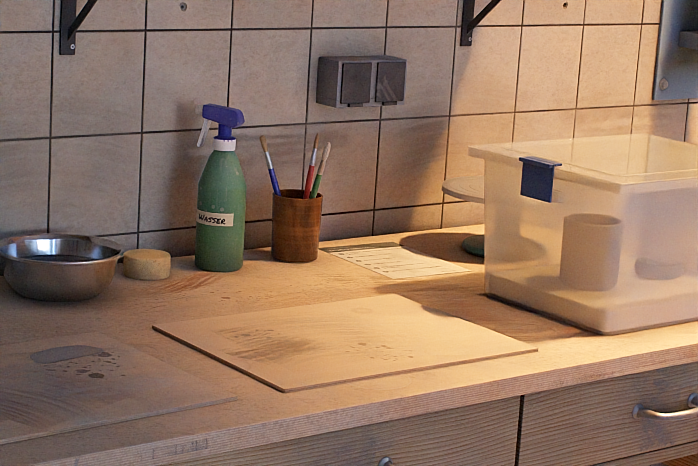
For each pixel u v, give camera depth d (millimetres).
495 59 2965
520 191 2372
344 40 2754
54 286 2283
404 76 2770
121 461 1774
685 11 3226
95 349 2091
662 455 2363
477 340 2240
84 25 2460
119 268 2521
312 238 2621
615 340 2301
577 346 2260
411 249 2762
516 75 3003
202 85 2605
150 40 2533
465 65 2925
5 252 2366
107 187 2539
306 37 2707
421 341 2218
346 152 2804
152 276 2461
